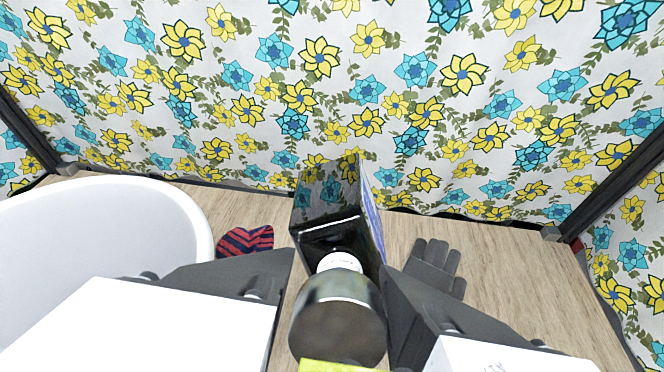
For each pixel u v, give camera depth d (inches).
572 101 19.37
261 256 4.37
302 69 20.36
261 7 17.72
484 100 19.80
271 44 19.22
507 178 24.43
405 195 27.84
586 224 24.84
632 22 15.95
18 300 14.34
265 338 2.39
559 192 25.38
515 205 26.87
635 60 17.34
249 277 3.45
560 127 20.75
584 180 24.02
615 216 24.14
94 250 16.49
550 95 19.28
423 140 23.22
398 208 34.89
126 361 2.00
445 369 2.63
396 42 18.39
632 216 22.41
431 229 27.21
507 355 2.79
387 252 25.12
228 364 2.13
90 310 2.28
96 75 22.65
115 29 19.89
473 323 3.46
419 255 24.43
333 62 19.66
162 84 22.89
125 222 16.14
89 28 20.03
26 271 14.41
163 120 25.36
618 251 22.53
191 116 24.14
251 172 28.02
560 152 22.44
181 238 16.31
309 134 24.13
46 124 27.00
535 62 18.24
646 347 19.64
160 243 17.44
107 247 16.80
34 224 13.96
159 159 27.79
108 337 2.12
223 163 28.33
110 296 2.44
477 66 18.45
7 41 21.63
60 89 23.83
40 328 2.07
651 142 19.62
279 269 3.96
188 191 28.65
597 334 21.29
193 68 21.47
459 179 25.71
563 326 21.55
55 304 16.01
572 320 21.91
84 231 15.59
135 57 21.43
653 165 20.02
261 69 20.52
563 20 16.51
